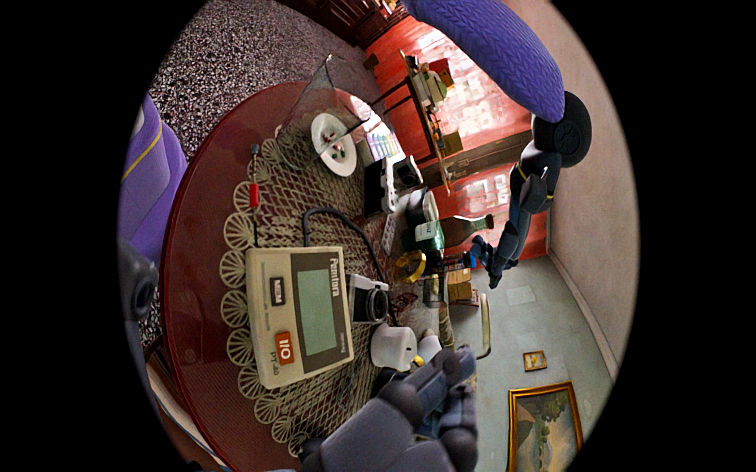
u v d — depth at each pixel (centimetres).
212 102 50.5
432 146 189.7
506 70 9.1
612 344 49.0
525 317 165.0
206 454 12.8
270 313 13.7
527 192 9.9
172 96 29.6
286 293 15.1
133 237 16.7
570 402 59.9
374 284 28.6
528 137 183.1
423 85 163.1
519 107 161.7
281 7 83.5
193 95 40.0
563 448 39.0
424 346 42.3
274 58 84.5
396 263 42.7
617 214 50.4
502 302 208.3
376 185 33.4
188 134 41.5
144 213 20.0
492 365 146.8
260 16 66.8
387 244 40.7
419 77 160.3
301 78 108.8
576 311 114.1
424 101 171.8
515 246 17.8
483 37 8.4
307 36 115.8
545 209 13.4
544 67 6.4
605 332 62.8
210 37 38.5
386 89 248.8
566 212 144.4
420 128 251.0
